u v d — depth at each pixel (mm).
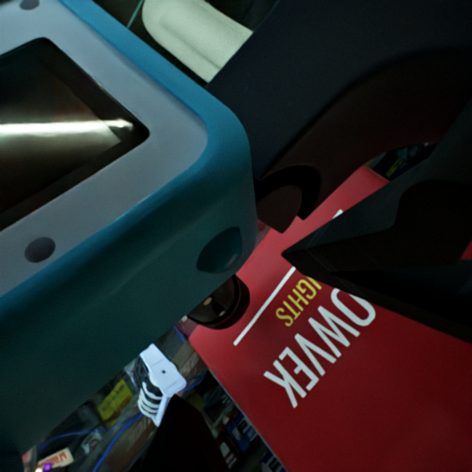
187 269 86
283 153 168
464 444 276
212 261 85
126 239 70
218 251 84
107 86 92
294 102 170
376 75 160
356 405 318
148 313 86
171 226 73
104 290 70
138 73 94
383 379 307
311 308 336
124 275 71
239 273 378
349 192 329
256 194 184
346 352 321
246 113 178
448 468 282
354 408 318
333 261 92
